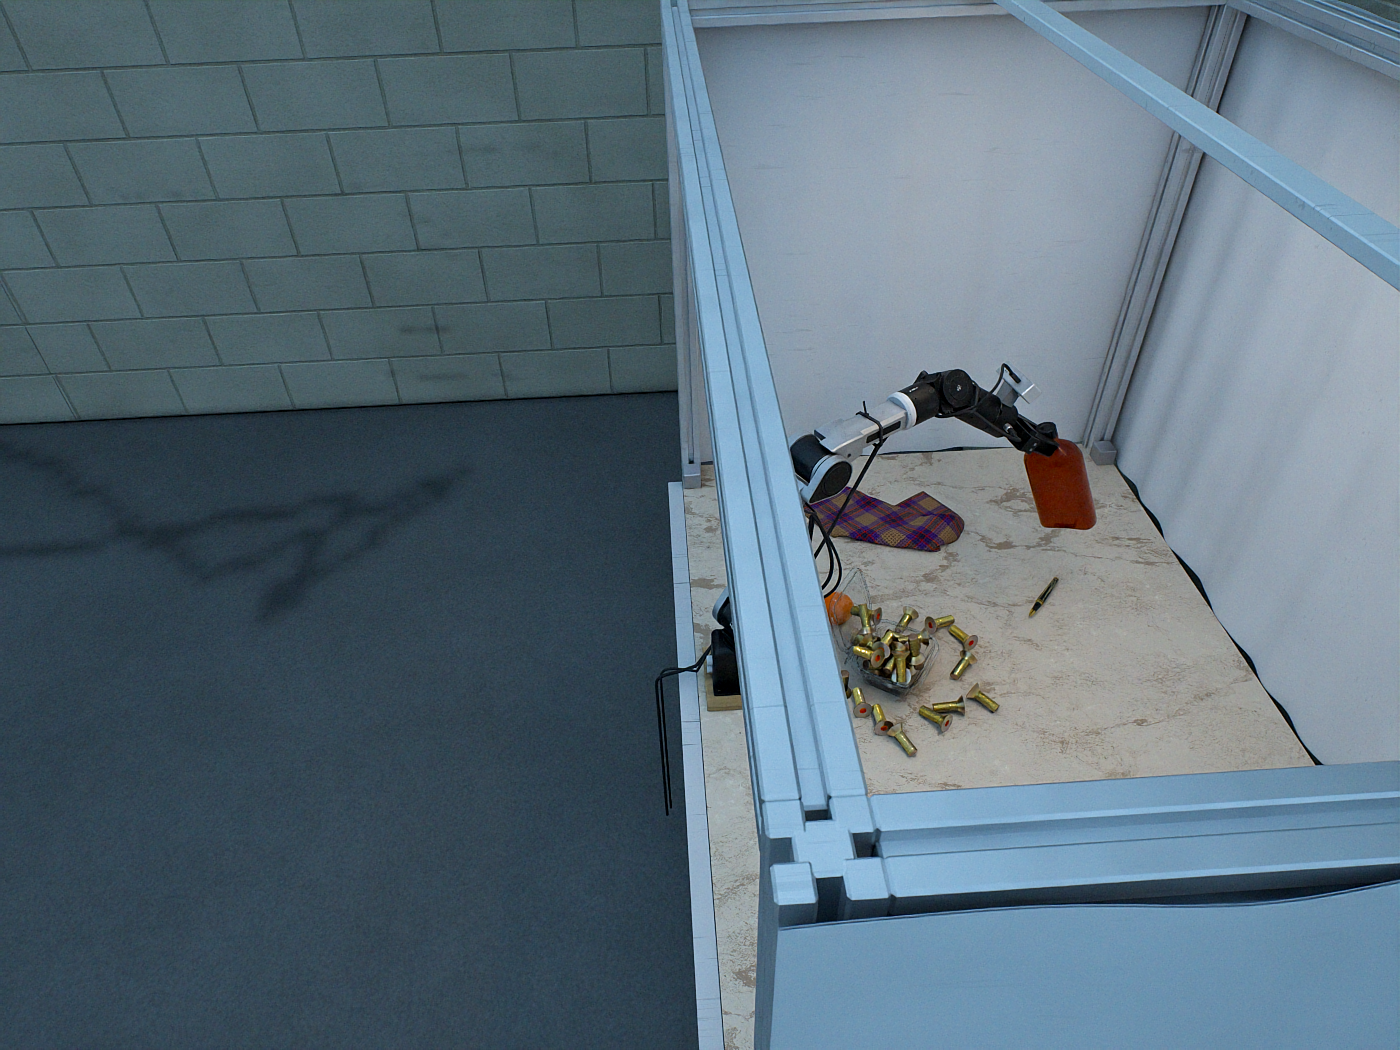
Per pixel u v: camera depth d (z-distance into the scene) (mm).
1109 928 315
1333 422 1312
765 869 346
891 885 315
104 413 3514
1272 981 351
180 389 3464
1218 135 821
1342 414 1295
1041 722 1458
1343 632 1326
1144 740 1427
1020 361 1879
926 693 1508
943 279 1755
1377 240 649
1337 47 1205
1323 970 353
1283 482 1423
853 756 353
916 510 1857
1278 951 332
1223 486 1595
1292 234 1374
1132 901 333
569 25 2738
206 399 3497
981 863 319
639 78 2842
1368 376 1244
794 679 395
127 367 3394
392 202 3050
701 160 881
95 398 3470
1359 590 1290
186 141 2895
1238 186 1508
